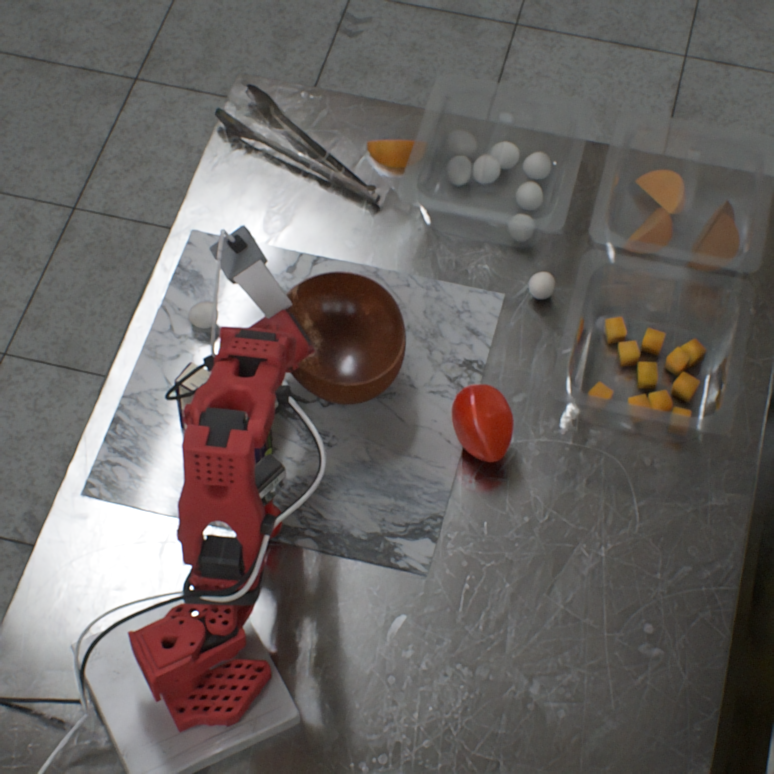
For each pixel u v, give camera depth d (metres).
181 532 1.293
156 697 1.338
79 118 2.867
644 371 1.572
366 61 2.951
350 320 1.598
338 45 2.973
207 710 1.369
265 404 1.277
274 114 1.775
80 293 2.655
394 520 1.500
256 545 1.293
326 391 1.509
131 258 2.696
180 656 1.327
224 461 1.229
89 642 1.411
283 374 1.359
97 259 2.694
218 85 2.915
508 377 1.591
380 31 2.993
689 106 2.898
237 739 1.364
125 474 1.524
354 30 2.994
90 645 1.325
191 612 1.417
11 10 3.014
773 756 1.195
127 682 1.391
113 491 1.514
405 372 1.591
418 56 2.959
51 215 2.745
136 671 1.397
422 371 1.592
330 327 1.597
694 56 2.967
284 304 1.440
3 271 2.679
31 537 2.406
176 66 2.939
